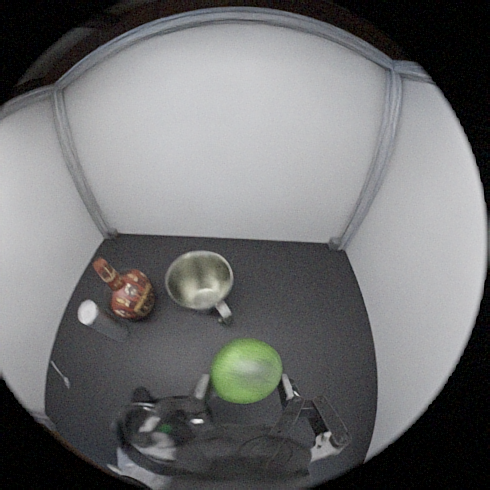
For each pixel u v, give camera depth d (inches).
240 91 10.57
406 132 6.40
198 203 20.40
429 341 3.51
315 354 12.31
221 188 18.59
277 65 8.04
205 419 2.46
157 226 23.97
